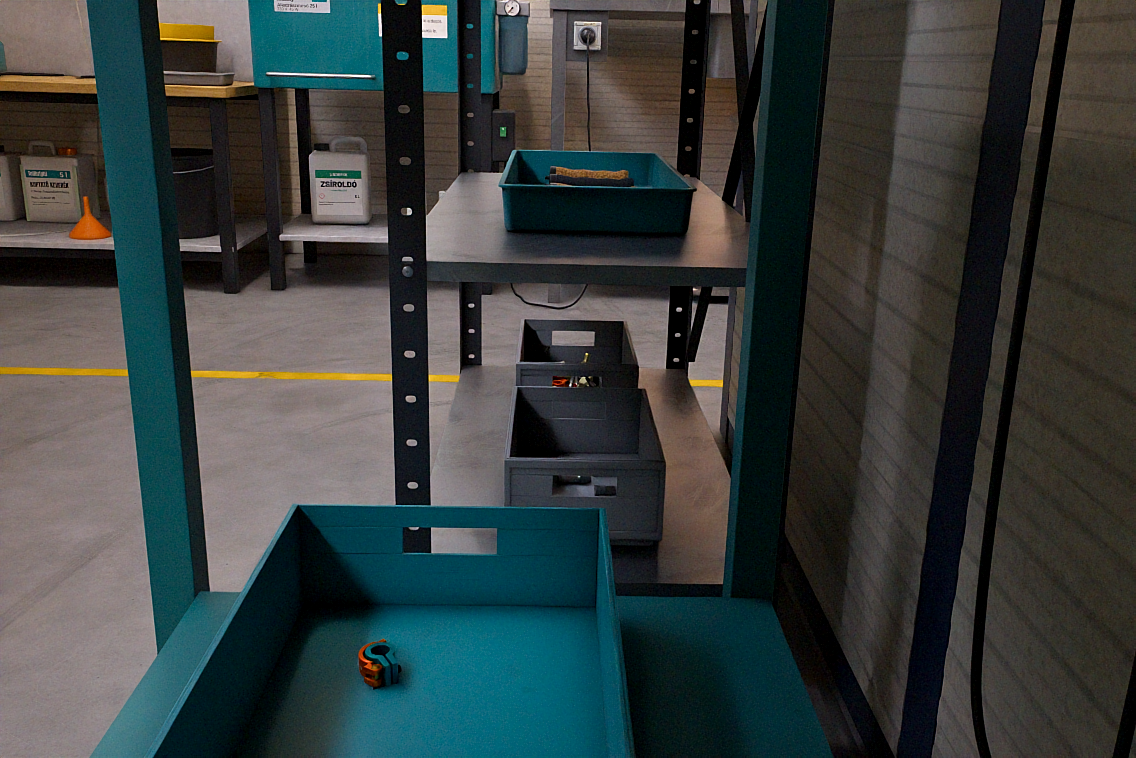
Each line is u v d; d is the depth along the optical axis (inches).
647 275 44.03
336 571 39.62
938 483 37.43
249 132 149.59
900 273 41.85
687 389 76.99
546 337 77.32
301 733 32.45
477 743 32.16
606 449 62.36
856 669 46.78
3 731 45.73
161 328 38.69
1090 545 27.06
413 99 41.61
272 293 128.51
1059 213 29.00
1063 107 28.99
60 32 140.54
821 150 54.38
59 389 90.78
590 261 44.54
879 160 44.80
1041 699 29.64
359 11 119.82
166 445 40.06
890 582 42.40
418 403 45.42
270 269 129.31
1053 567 29.05
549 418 61.72
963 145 35.78
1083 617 27.36
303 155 142.96
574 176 66.41
